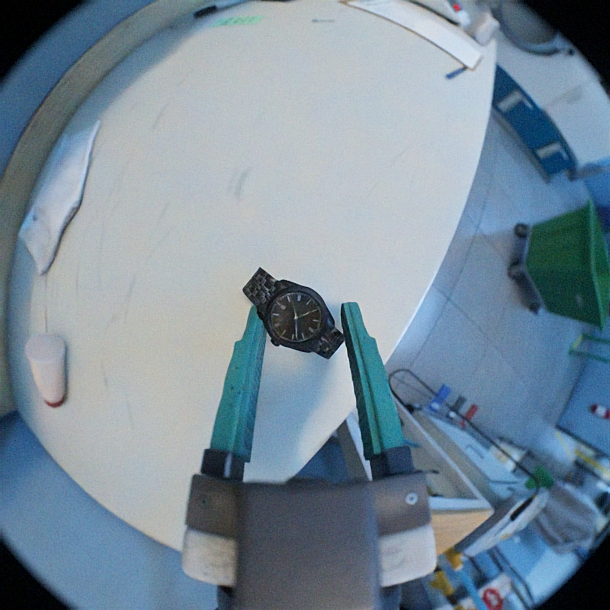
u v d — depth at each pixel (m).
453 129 0.156
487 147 0.970
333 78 0.145
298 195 0.162
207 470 0.058
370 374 0.093
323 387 0.181
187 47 0.120
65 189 0.128
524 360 1.194
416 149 0.159
